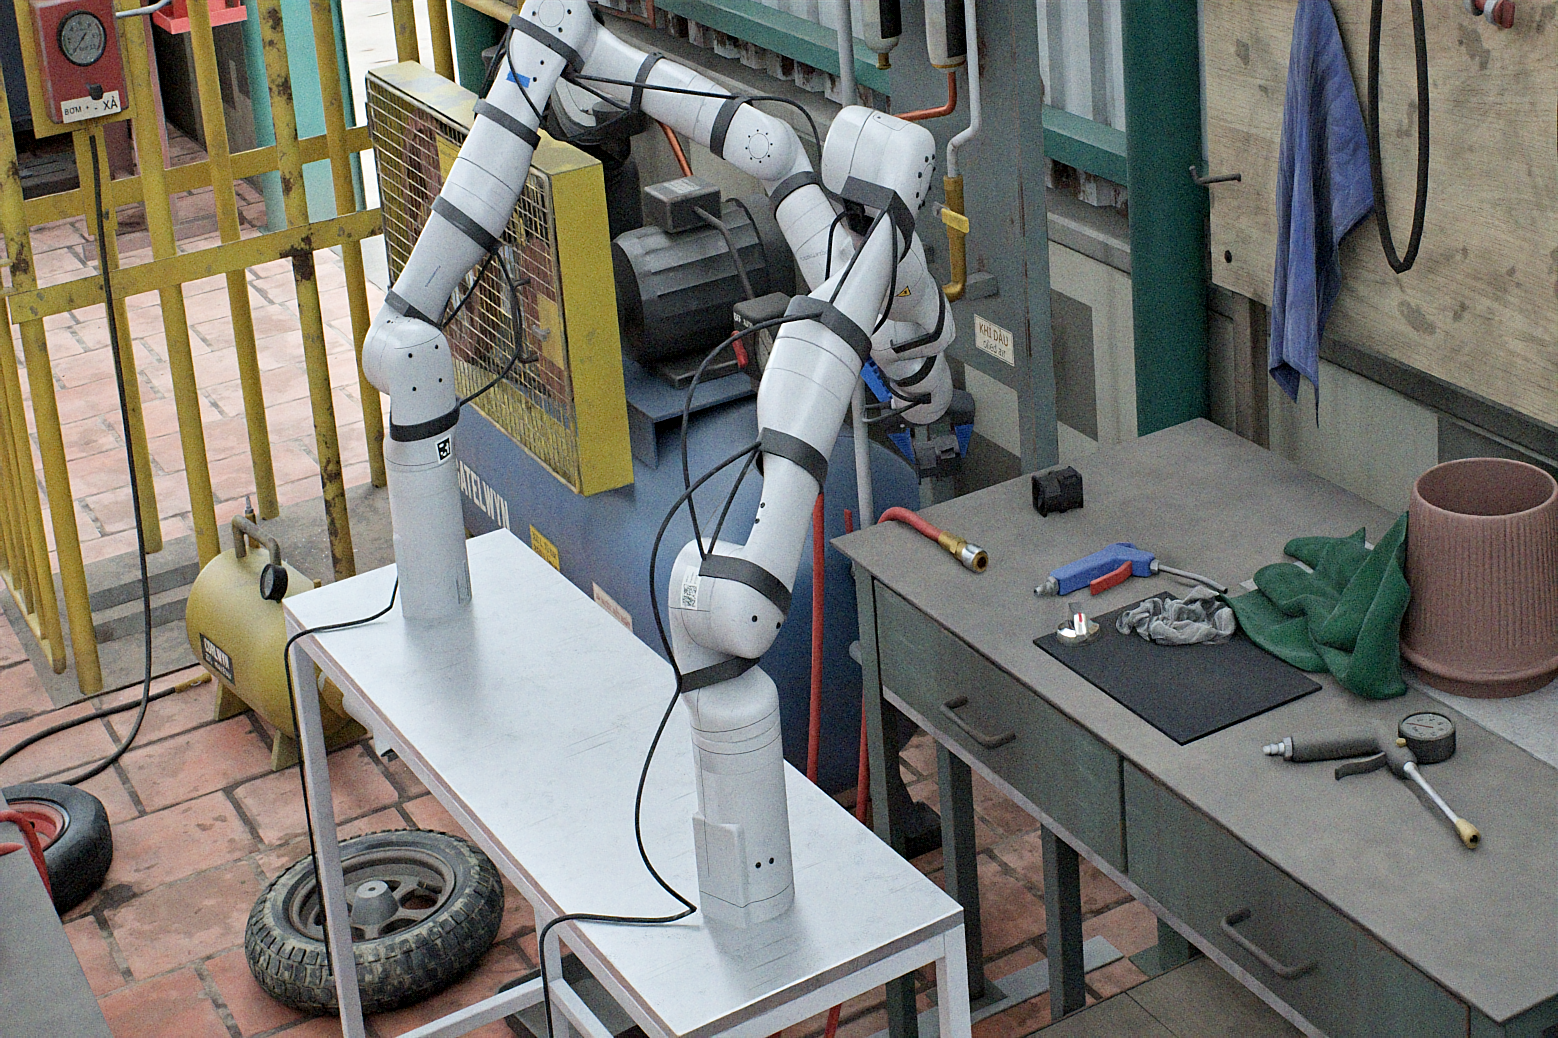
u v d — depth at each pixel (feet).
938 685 10.148
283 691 15.529
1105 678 9.240
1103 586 9.899
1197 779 8.556
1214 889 8.574
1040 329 11.034
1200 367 12.031
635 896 8.577
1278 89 10.554
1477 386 9.790
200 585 16.363
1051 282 13.376
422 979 13.254
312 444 20.985
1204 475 10.893
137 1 16.243
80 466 20.983
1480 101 9.465
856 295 8.332
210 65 18.578
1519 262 9.443
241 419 21.691
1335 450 11.440
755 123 10.564
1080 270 13.094
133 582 18.401
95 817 14.797
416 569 10.687
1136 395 12.194
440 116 14.043
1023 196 10.843
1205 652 9.359
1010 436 14.088
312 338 17.290
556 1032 12.166
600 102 14.263
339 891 11.392
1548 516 8.753
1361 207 10.083
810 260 10.583
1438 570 8.815
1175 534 10.368
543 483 14.243
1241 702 8.986
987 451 14.359
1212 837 8.522
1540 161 9.240
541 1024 13.056
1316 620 9.220
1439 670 8.856
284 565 16.347
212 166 18.776
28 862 9.245
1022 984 13.000
